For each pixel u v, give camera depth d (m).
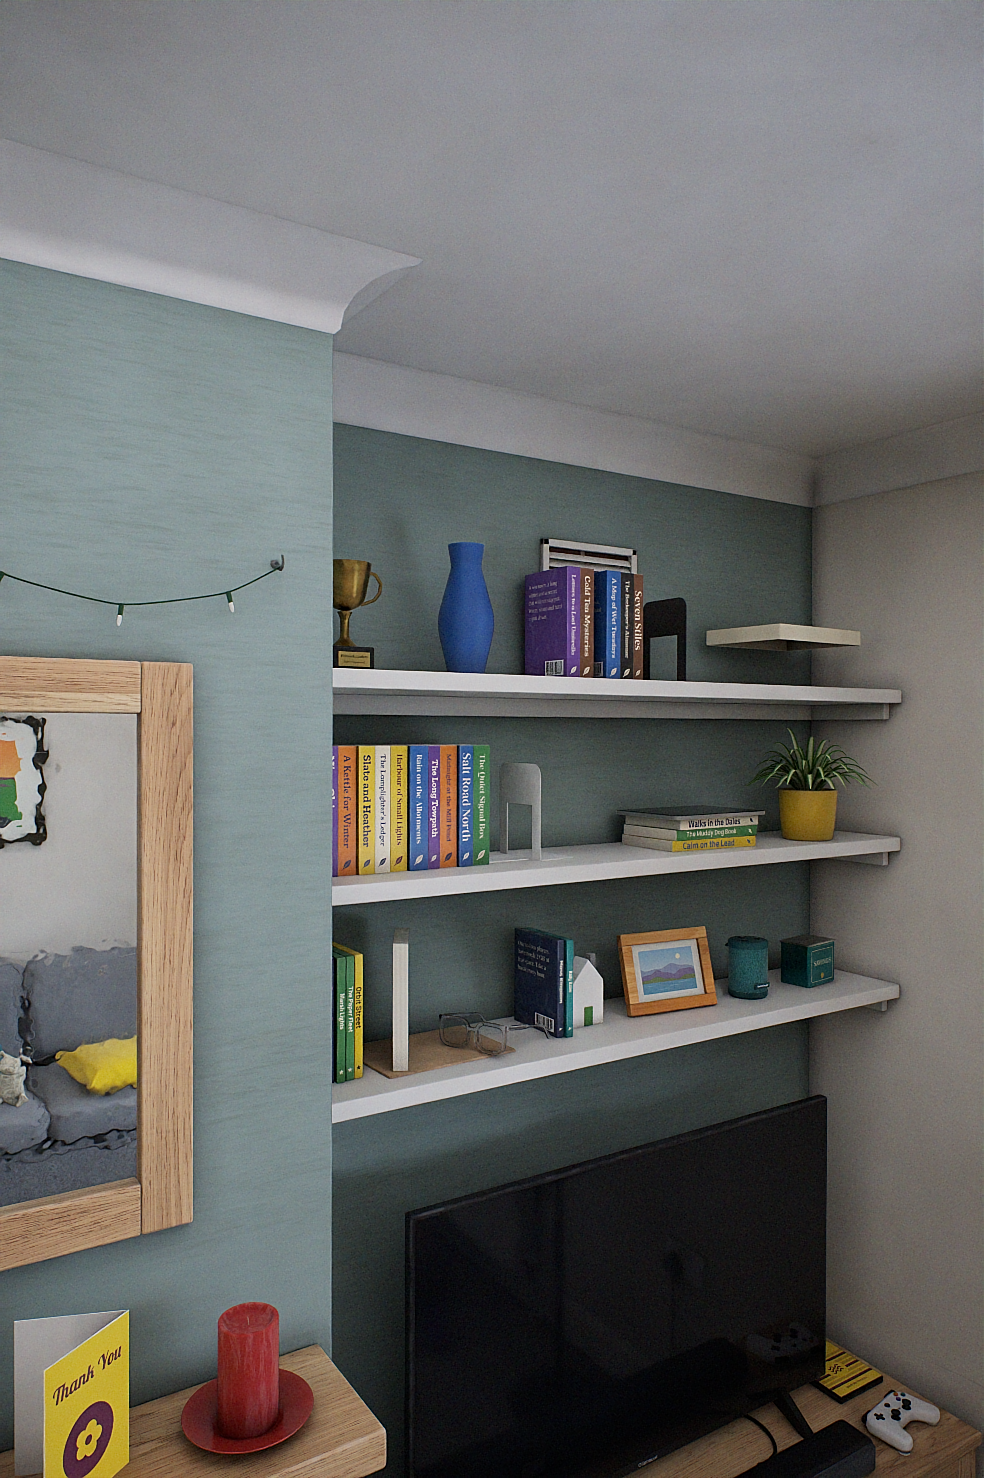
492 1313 1.641
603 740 2.022
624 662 1.846
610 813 2.033
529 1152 1.934
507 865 1.683
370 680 1.480
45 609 1.141
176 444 1.218
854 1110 2.255
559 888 1.967
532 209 1.174
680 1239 1.862
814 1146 2.058
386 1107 1.501
